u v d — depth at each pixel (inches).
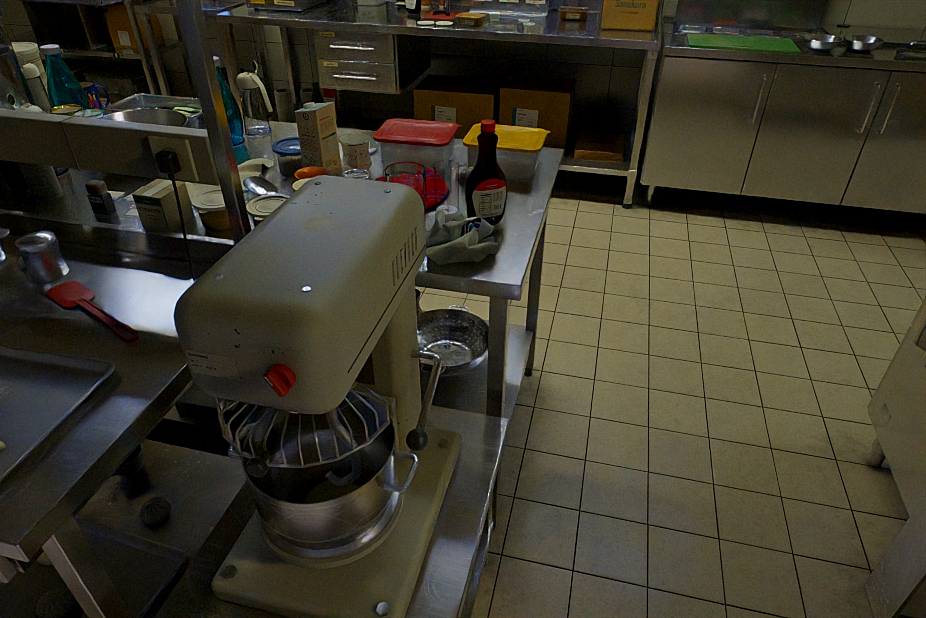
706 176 129.28
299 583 41.55
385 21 129.99
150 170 48.13
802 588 65.23
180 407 71.91
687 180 130.69
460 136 145.56
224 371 30.23
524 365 81.00
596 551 68.57
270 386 30.07
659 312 105.78
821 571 66.84
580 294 110.04
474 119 142.46
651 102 135.84
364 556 43.22
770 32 133.49
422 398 75.77
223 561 44.96
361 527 38.98
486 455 53.30
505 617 62.43
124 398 40.22
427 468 49.61
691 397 88.76
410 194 39.28
